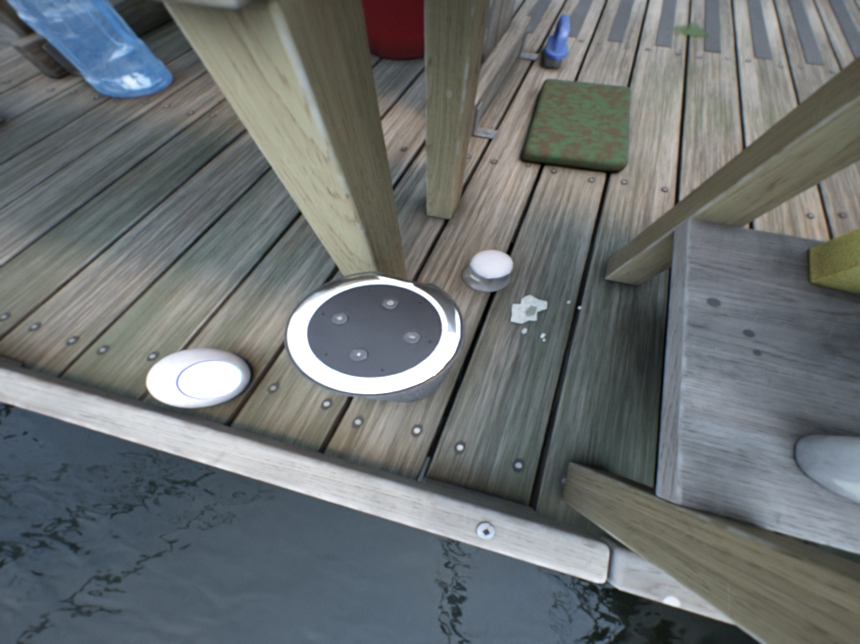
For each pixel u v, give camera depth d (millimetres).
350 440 353
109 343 408
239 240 493
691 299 262
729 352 240
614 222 513
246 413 367
